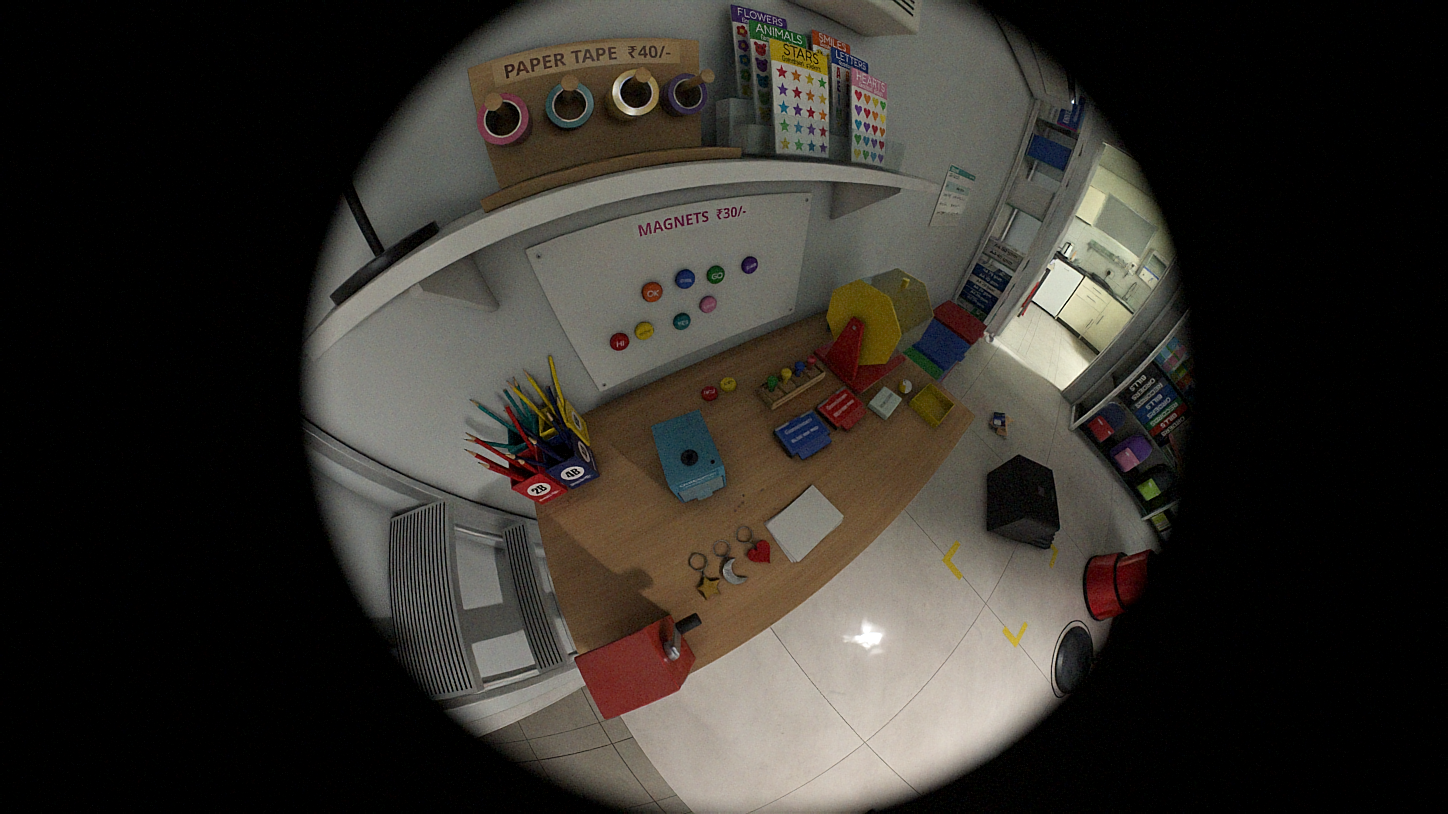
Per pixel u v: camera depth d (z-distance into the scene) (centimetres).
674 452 34.7
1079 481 102.4
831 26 20.0
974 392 154.4
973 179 69.7
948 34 22.7
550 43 10.8
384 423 21.4
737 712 54.8
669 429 37.0
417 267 9.9
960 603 75.0
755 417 50.3
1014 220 140.9
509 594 51.0
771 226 44.5
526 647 42.4
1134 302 148.5
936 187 36.4
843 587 86.0
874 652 67.7
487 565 49.8
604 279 34.6
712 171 18.9
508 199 13.9
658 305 43.3
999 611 68.2
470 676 15.4
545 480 33.6
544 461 33.5
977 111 44.6
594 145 20.4
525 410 37.0
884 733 44.2
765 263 50.1
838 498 40.1
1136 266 128.7
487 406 34.5
